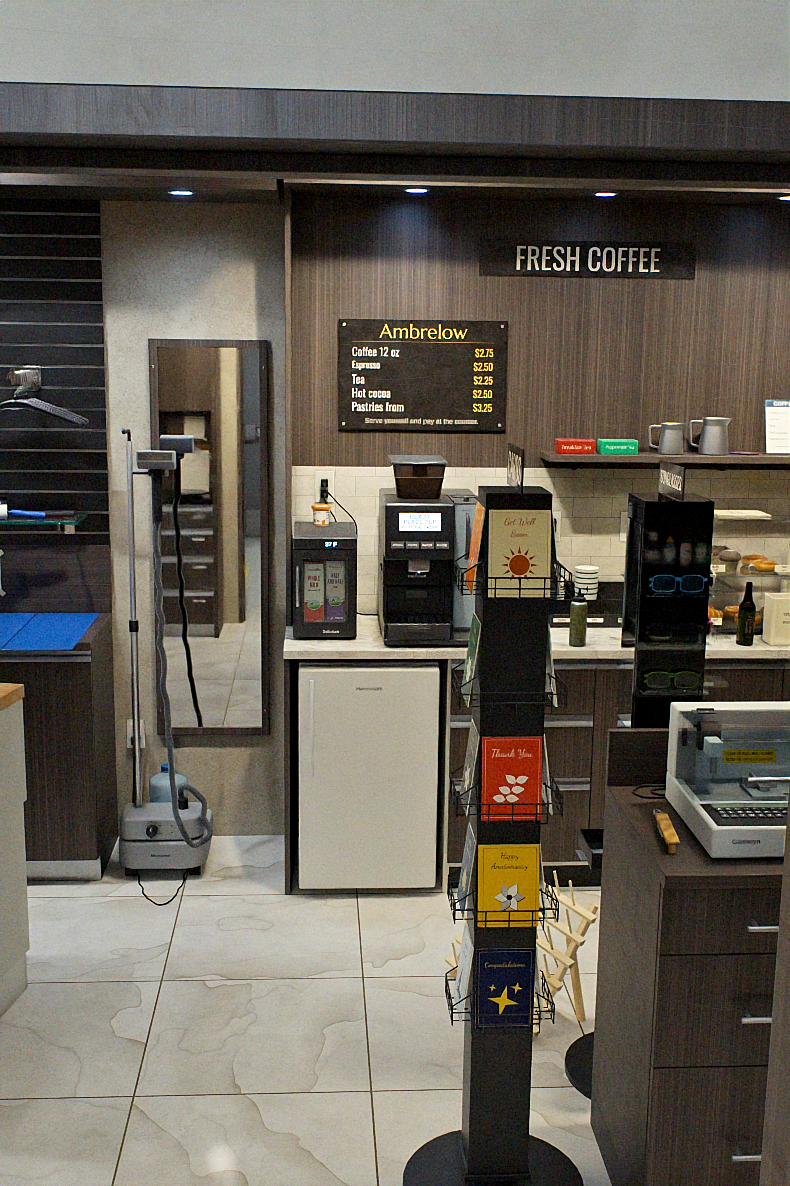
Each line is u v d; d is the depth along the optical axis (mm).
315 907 4486
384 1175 3057
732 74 785
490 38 772
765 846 2637
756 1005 2655
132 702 4673
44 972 4005
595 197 4590
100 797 4666
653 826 2824
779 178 843
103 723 4729
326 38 767
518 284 4753
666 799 2991
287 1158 3116
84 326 4687
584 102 779
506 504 2632
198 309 4722
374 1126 3248
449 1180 3009
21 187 4246
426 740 4453
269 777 5084
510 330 4783
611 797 3031
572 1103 3356
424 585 4505
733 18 778
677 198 4587
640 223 4736
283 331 4755
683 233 4753
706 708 2876
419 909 4481
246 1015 3768
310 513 4865
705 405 4881
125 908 4458
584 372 4830
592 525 4938
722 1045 2668
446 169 830
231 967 4052
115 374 4749
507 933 2816
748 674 4503
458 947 4206
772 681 4513
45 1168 3066
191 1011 3786
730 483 4939
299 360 4759
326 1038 3650
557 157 827
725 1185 2732
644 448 4899
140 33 760
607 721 4506
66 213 4620
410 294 4737
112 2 756
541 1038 3666
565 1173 3040
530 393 4833
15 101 760
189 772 5061
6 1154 3116
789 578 4641
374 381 4778
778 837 2635
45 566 4848
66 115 763
